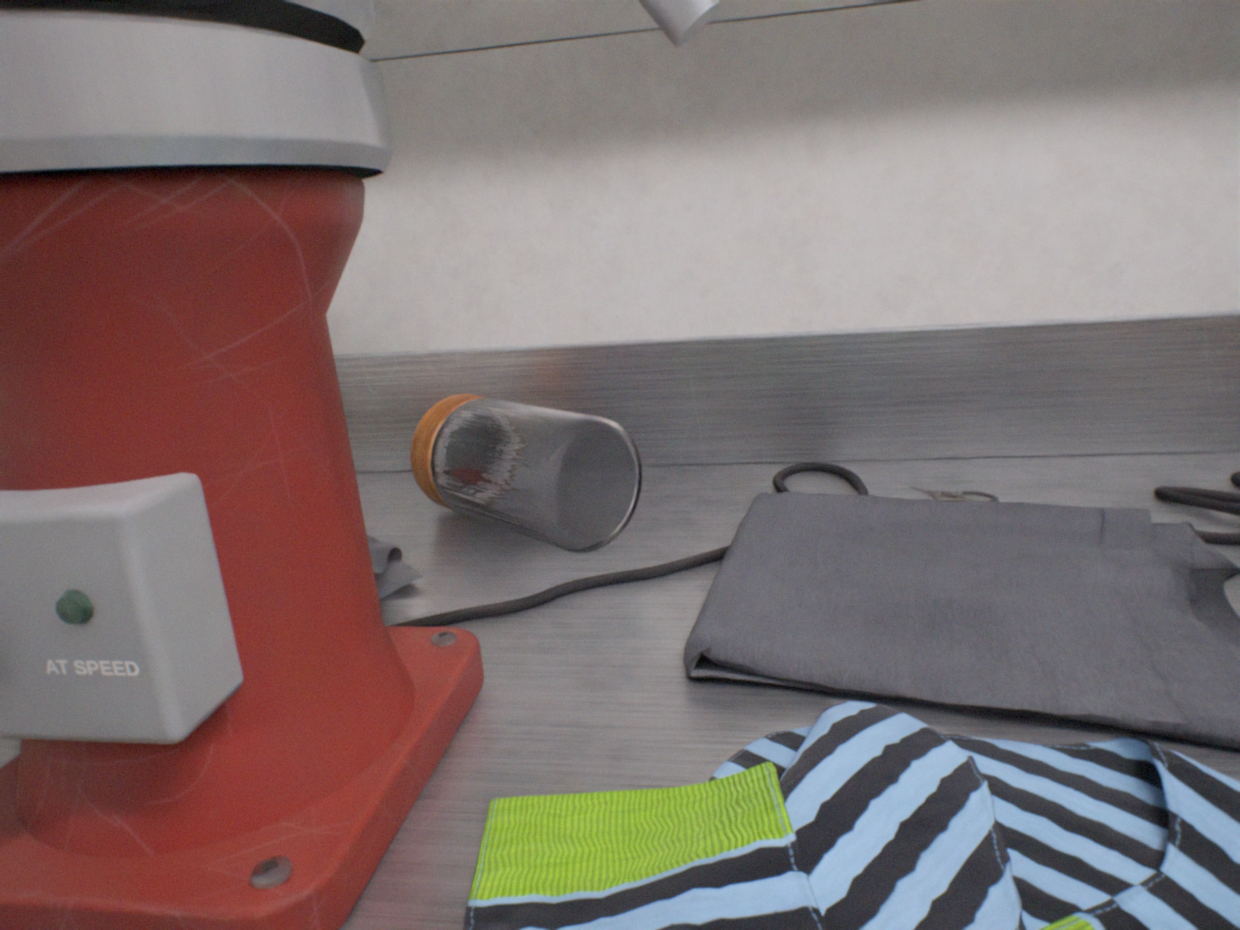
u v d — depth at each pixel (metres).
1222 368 0.604
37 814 0.270
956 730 0.326
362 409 0.719
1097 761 0.298
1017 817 0.273
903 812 0.271
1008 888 0.242
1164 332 0.604
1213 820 0.255
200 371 0.242
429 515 0.615
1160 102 0.578
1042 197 0.606
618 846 0.276
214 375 0.245
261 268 0.241
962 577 0.425
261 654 0.266
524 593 0.475
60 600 0.223
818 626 0.394
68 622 0.225
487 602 0.467
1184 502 0.523
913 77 0.597
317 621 0.280
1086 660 0.349
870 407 0.651
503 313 0.693
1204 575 0.433
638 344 0.666
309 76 0.227
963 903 0.239
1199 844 0.250
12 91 0.186
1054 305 0.625
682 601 0.450
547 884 0.263
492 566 0.515
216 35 0.205
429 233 0.683
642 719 0.349
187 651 0.238
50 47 0.187
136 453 0.238
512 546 0.545
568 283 0.677
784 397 0.660
